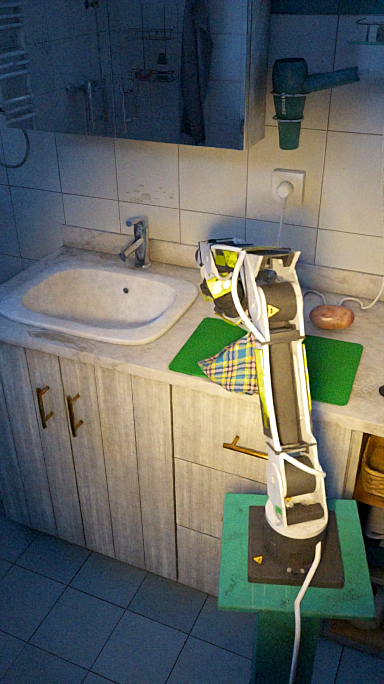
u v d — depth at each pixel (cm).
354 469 136.5
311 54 146.2
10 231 211.4
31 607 184.2
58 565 197.0
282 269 93.1
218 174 170.3
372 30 138.7
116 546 184.1
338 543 97.6
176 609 183.0
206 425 145.6
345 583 93.0
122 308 185.2
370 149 151.0
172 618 180.5
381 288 161.3
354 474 137.1
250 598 91.1
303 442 93.1
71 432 167.2
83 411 161.1
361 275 165.7
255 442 141.9
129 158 179.2
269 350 93.6
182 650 172.1
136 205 185.9
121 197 186.7
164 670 167.3
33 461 180.7
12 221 208.9
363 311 162.3
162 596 186.8
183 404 145.4
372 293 166.9
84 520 184.5
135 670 167.4
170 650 172.1
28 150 186.7
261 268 88.6
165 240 187.2
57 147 187.5
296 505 93.7
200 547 168.2
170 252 187.0
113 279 182.9
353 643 170.6
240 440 143.4
